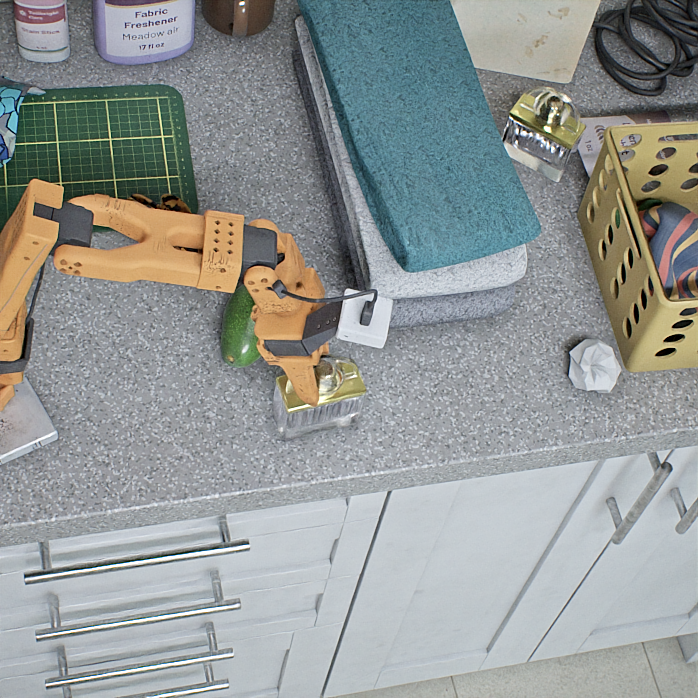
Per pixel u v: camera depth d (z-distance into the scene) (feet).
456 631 5.703
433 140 3.988
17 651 4.837
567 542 5.007
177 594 4.633
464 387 4.019
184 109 4.443
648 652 6.852
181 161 4.328
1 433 3.716
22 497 3.674
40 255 3.168
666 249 4.019
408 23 4.228
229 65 4.580
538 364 4.092
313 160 4.406
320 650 5.454
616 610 5.928
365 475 3.832
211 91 4.510
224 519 4.101
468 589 5.292
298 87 4.564
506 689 6.664
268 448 3.838
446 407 3.976
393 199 3.843
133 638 4.971
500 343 4.116
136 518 3.748
